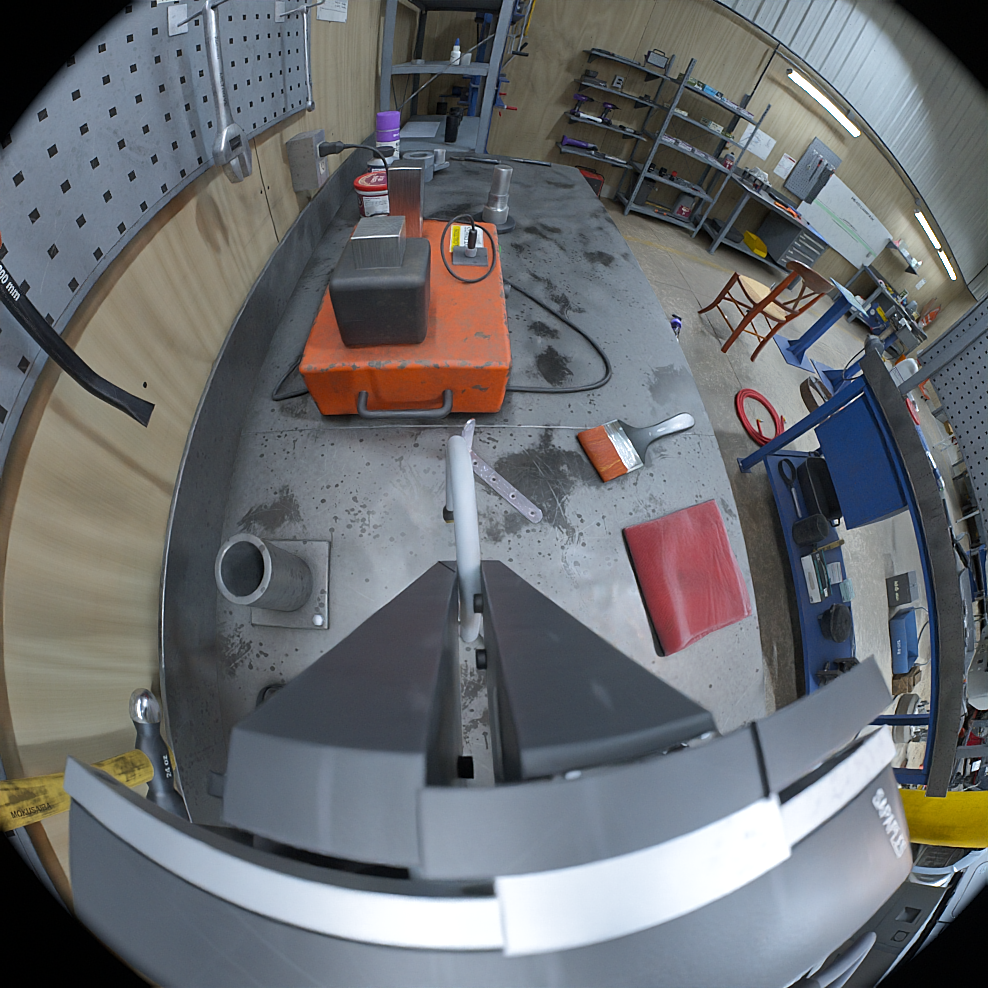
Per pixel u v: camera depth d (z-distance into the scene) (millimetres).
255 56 120
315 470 395
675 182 2313
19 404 58
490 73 623
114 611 163
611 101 1782
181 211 189
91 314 120
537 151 2331
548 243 666
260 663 299
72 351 81
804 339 2200
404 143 921
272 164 328
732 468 1688
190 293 259
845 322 3407
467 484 112
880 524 1891
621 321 597
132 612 187
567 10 921
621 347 568
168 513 265
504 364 367
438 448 436
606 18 959
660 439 507
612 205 2749
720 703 371
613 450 471
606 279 647
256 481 374
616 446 473
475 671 347
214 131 156
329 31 220
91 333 127
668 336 611
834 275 3251
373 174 558
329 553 360
